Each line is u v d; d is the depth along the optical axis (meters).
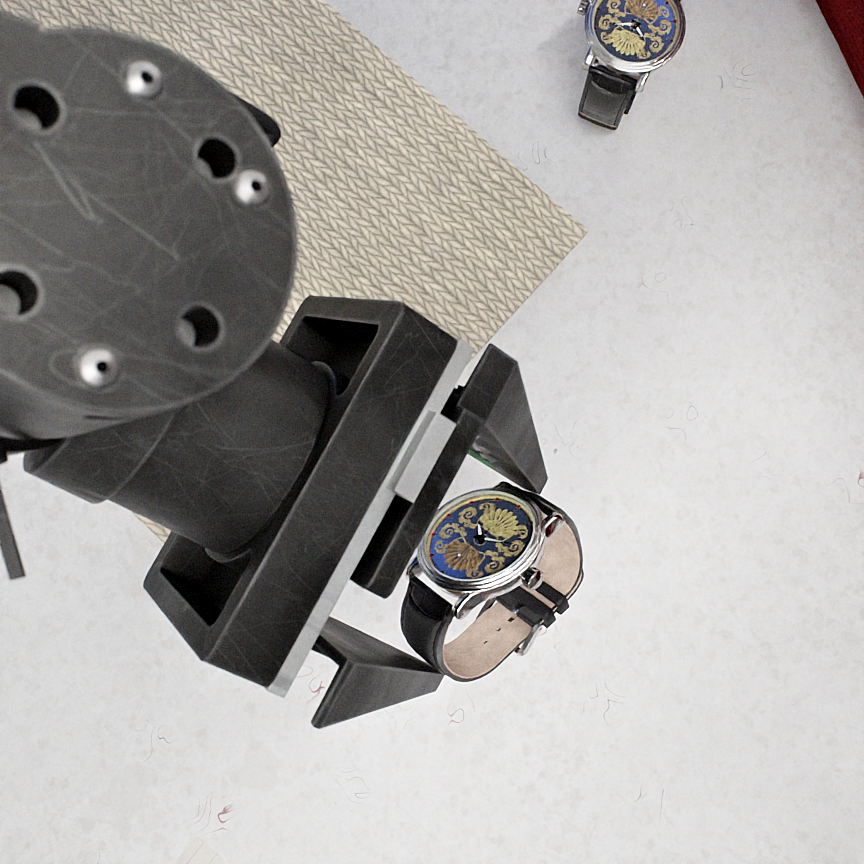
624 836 0.462
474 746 0.466
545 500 0.358
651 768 0.464
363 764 0.465
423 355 0.259
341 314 0.286
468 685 0.468
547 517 0.341
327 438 0.252
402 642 0.470
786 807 0.463
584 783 0.464
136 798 0.463
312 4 0.496
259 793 0.464
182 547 0.303
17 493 0.477
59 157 0.156
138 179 0.162
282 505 0.254
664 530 0.475
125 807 0.463
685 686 0.468
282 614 0.251
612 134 0.494
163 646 0.470
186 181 0.167
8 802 0.463
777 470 0.478
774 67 0.497
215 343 0.168
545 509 0.347
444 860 0.461
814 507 0.476
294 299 0.482
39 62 0.155
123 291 0.160
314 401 0.258
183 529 0.257
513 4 0.501
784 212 0.490
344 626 0.332
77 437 0.229
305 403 0.256
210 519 0.252
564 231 0.485
